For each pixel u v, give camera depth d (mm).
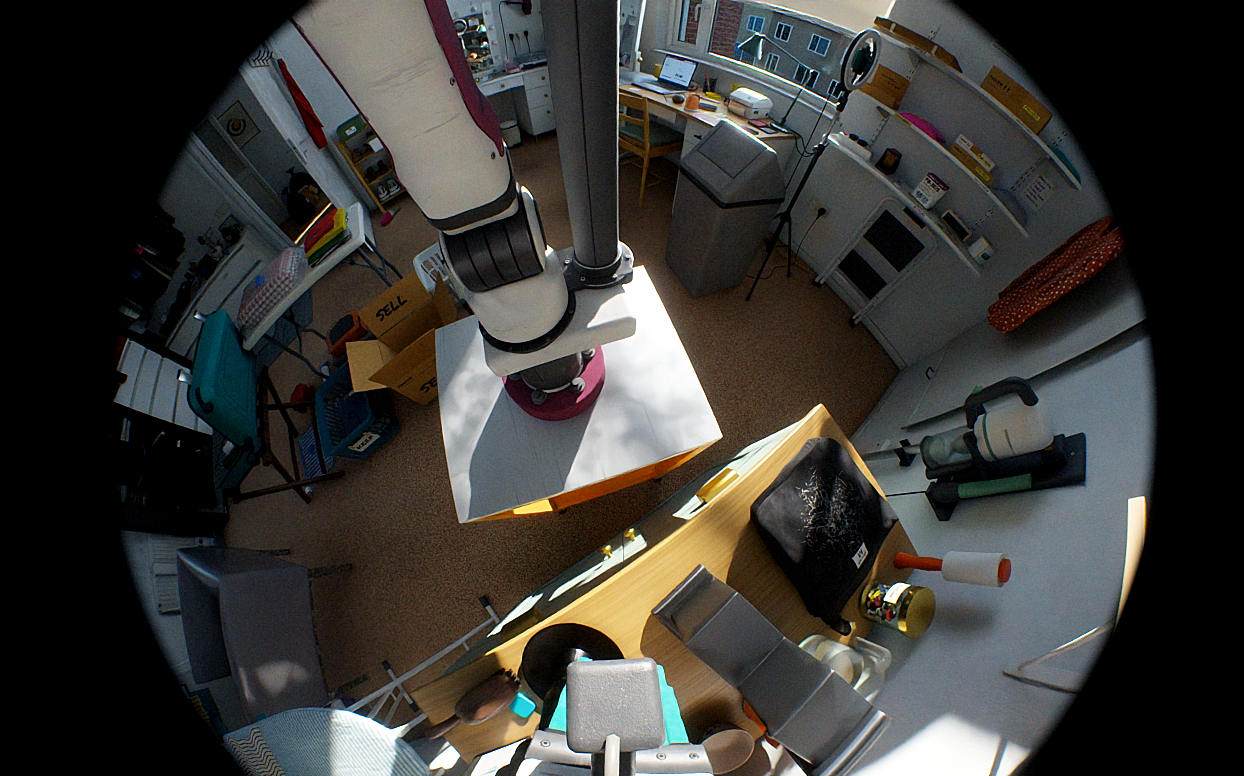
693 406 480
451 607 1030
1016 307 434
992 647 154
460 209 136
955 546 351
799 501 378
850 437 1333
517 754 152
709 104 1085
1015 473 298
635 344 510
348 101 915
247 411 593
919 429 814
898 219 989
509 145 2051
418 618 995
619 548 717
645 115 1121
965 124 406
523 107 1757
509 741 294
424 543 1107
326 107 824
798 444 462
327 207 1972
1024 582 171
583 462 447
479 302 244
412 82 51
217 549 499
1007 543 243
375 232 1734
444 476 1205
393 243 1674
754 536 416
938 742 115
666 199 1819
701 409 479
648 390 485
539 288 252
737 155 832
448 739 281
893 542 411
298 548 1008
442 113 73
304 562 990
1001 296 585
